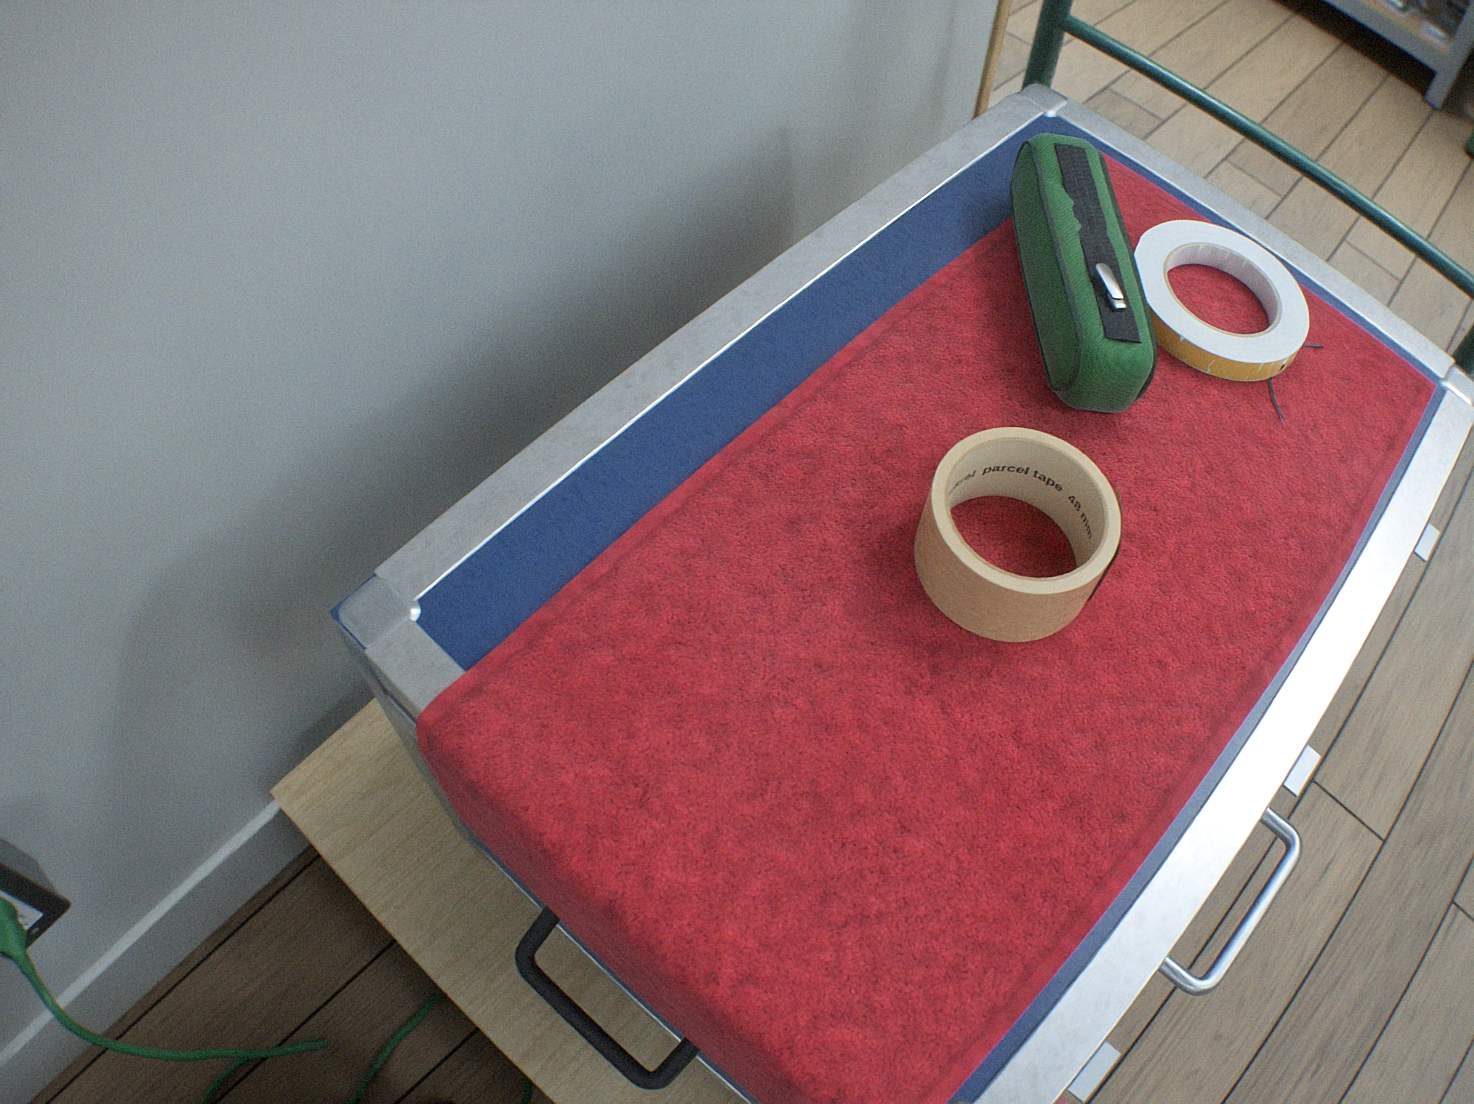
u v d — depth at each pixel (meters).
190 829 0.872
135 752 0.753
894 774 0.503
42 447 0.532
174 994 0.950
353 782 0.867
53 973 0.817
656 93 0.753
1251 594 0.556
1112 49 0.905
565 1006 0.625
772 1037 0.441
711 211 0.909
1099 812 0.496
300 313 0.634
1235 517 0.580
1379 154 1.668
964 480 0.556
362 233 0.632
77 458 0.558
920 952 0.463
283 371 0.653
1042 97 0.762
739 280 1.021
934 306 0.646
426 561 0.554
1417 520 0.588
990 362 0.626
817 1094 0.432
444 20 0.567
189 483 0.645
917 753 0.509
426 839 0.846
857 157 1.034
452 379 0.793
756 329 0.637
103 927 0.844
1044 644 0.538
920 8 0.933
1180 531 0.574
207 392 0.612
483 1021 0.777
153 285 0.531
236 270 0.572
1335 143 1.668
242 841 0.931
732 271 1.000
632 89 0.731
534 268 0.783
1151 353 0.570
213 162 0.512
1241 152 1.624
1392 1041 0.948
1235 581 0.560
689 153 0.832
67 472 0.557
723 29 0.757
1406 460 0.612
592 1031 0.618
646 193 0.825
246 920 0.994
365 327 0.687
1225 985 0.987
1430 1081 0.922
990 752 0.510
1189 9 1.853
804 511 0.572
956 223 0.689
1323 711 0.526
